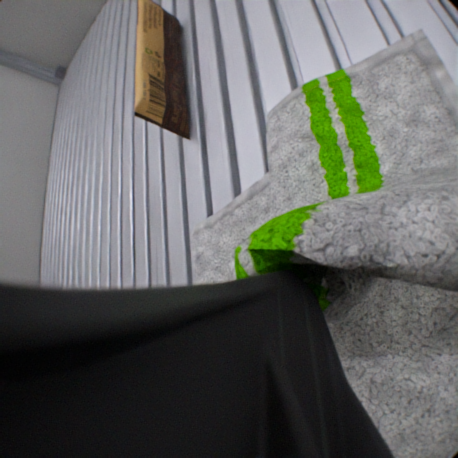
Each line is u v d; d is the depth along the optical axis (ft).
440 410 0.272
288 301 0.190
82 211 1.543
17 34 2.089
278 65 0.664
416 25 0.439
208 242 0.708
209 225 0.729
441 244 0.176
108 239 1.244
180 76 0.910
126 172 1.190
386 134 0.445
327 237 0.200
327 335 0.200
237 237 0.653
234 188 0.733
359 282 0.287
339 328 0.357
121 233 1.177
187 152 0.888
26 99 2.404
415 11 0.439
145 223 1.024
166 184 0.952
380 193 0.223
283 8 0.673
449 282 0.192
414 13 0.441
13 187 2.177
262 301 0.164
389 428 0.287
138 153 1.132
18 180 2.219
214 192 0.773
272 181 0.558
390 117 0.448
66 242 1.710
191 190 0.848
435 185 0.209
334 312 0.269
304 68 0.609
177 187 0.903
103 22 1.936
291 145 0.526
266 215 0.610
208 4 0.924
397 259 0.185
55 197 2.056
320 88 0.525
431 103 0.407
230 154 0.760
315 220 0.212
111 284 1.162
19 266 2.079
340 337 0.354
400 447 0.277
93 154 1.537
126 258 1.092
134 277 1.051
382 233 0.189
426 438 0.270
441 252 0.177
